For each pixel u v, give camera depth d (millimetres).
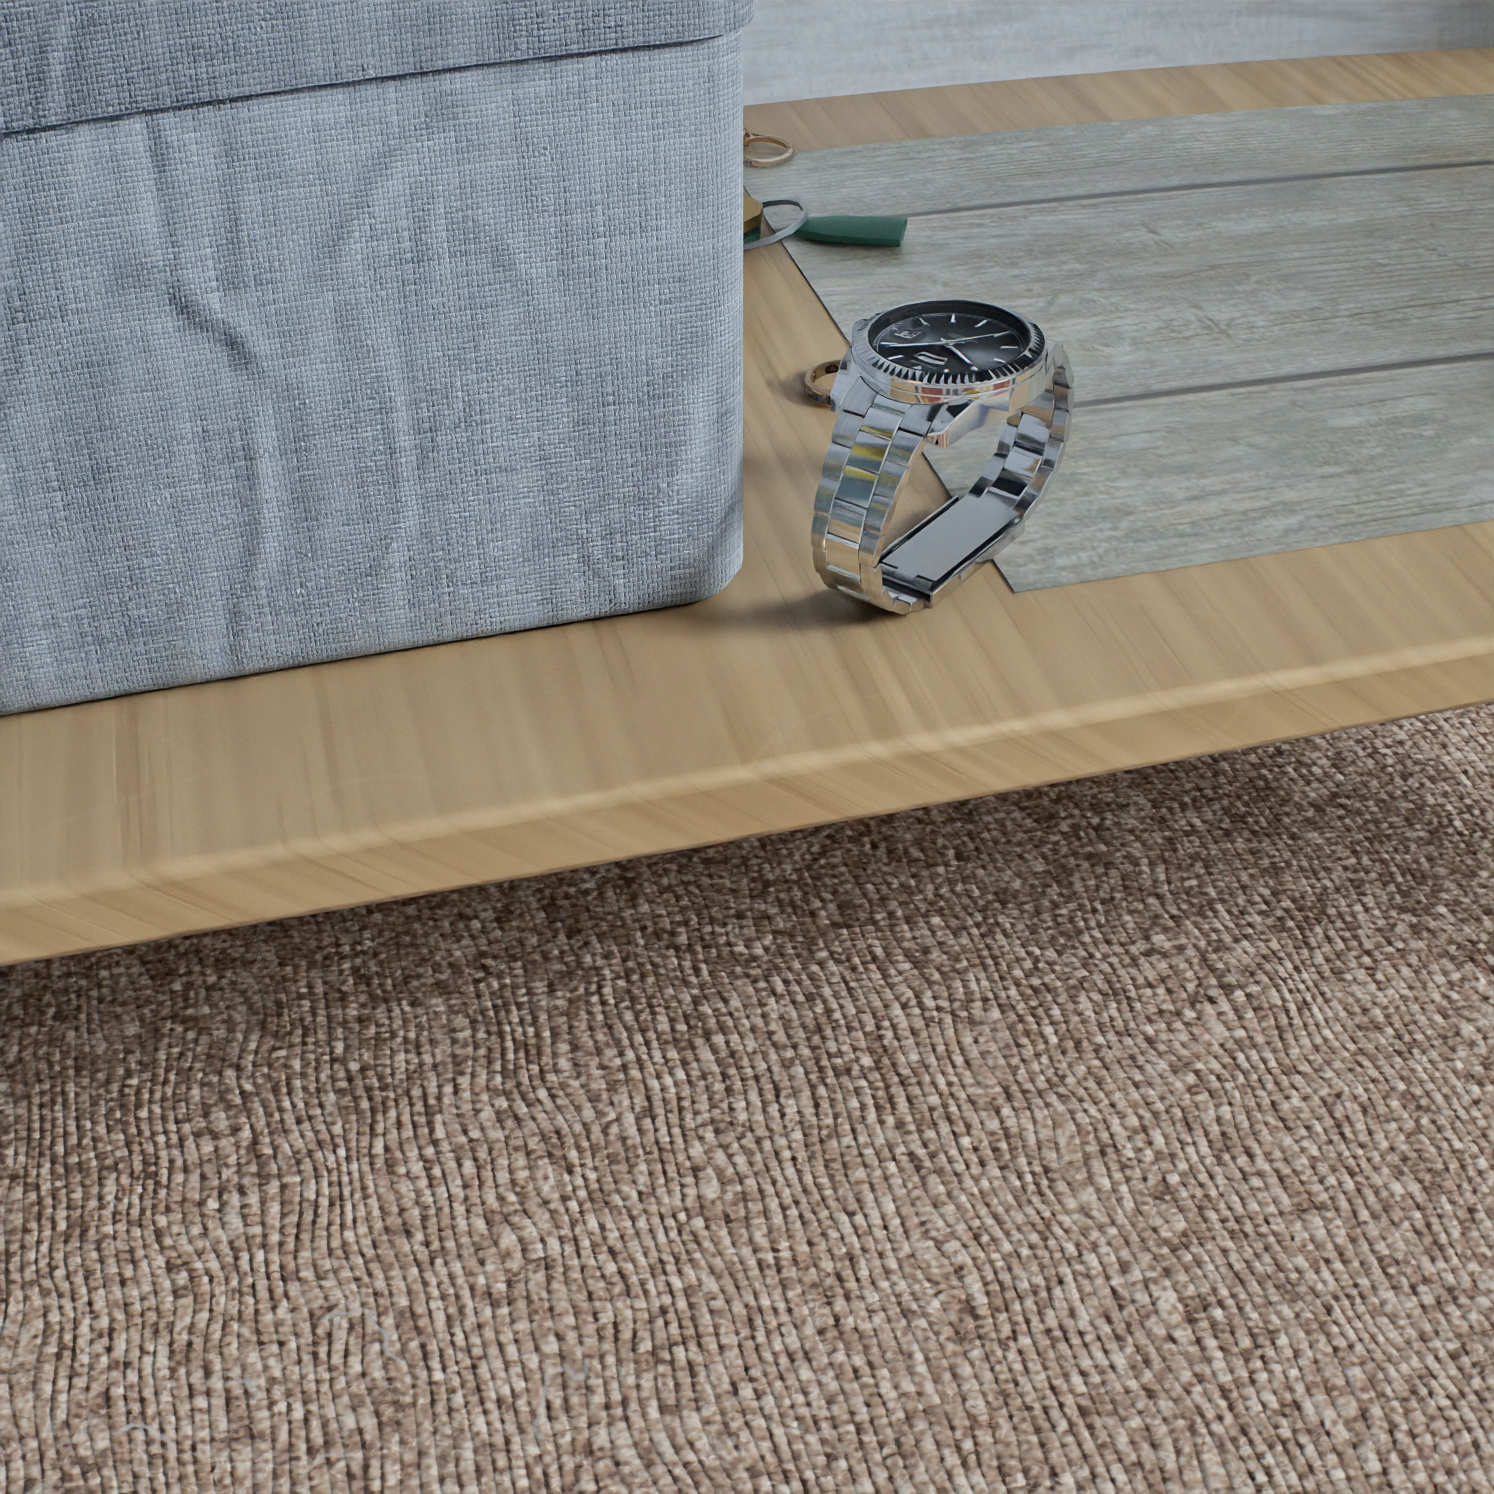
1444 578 463
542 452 425
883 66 743
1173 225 616
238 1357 567
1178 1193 608
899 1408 551
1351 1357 557
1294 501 489
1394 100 703
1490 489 493
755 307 576
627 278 408
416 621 441
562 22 372
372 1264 594
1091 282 585
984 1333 570
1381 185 642
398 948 700
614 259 405
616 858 419
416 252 394
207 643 432
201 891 399
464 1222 606
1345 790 754
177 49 357
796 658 444
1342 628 448
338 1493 532
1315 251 601
